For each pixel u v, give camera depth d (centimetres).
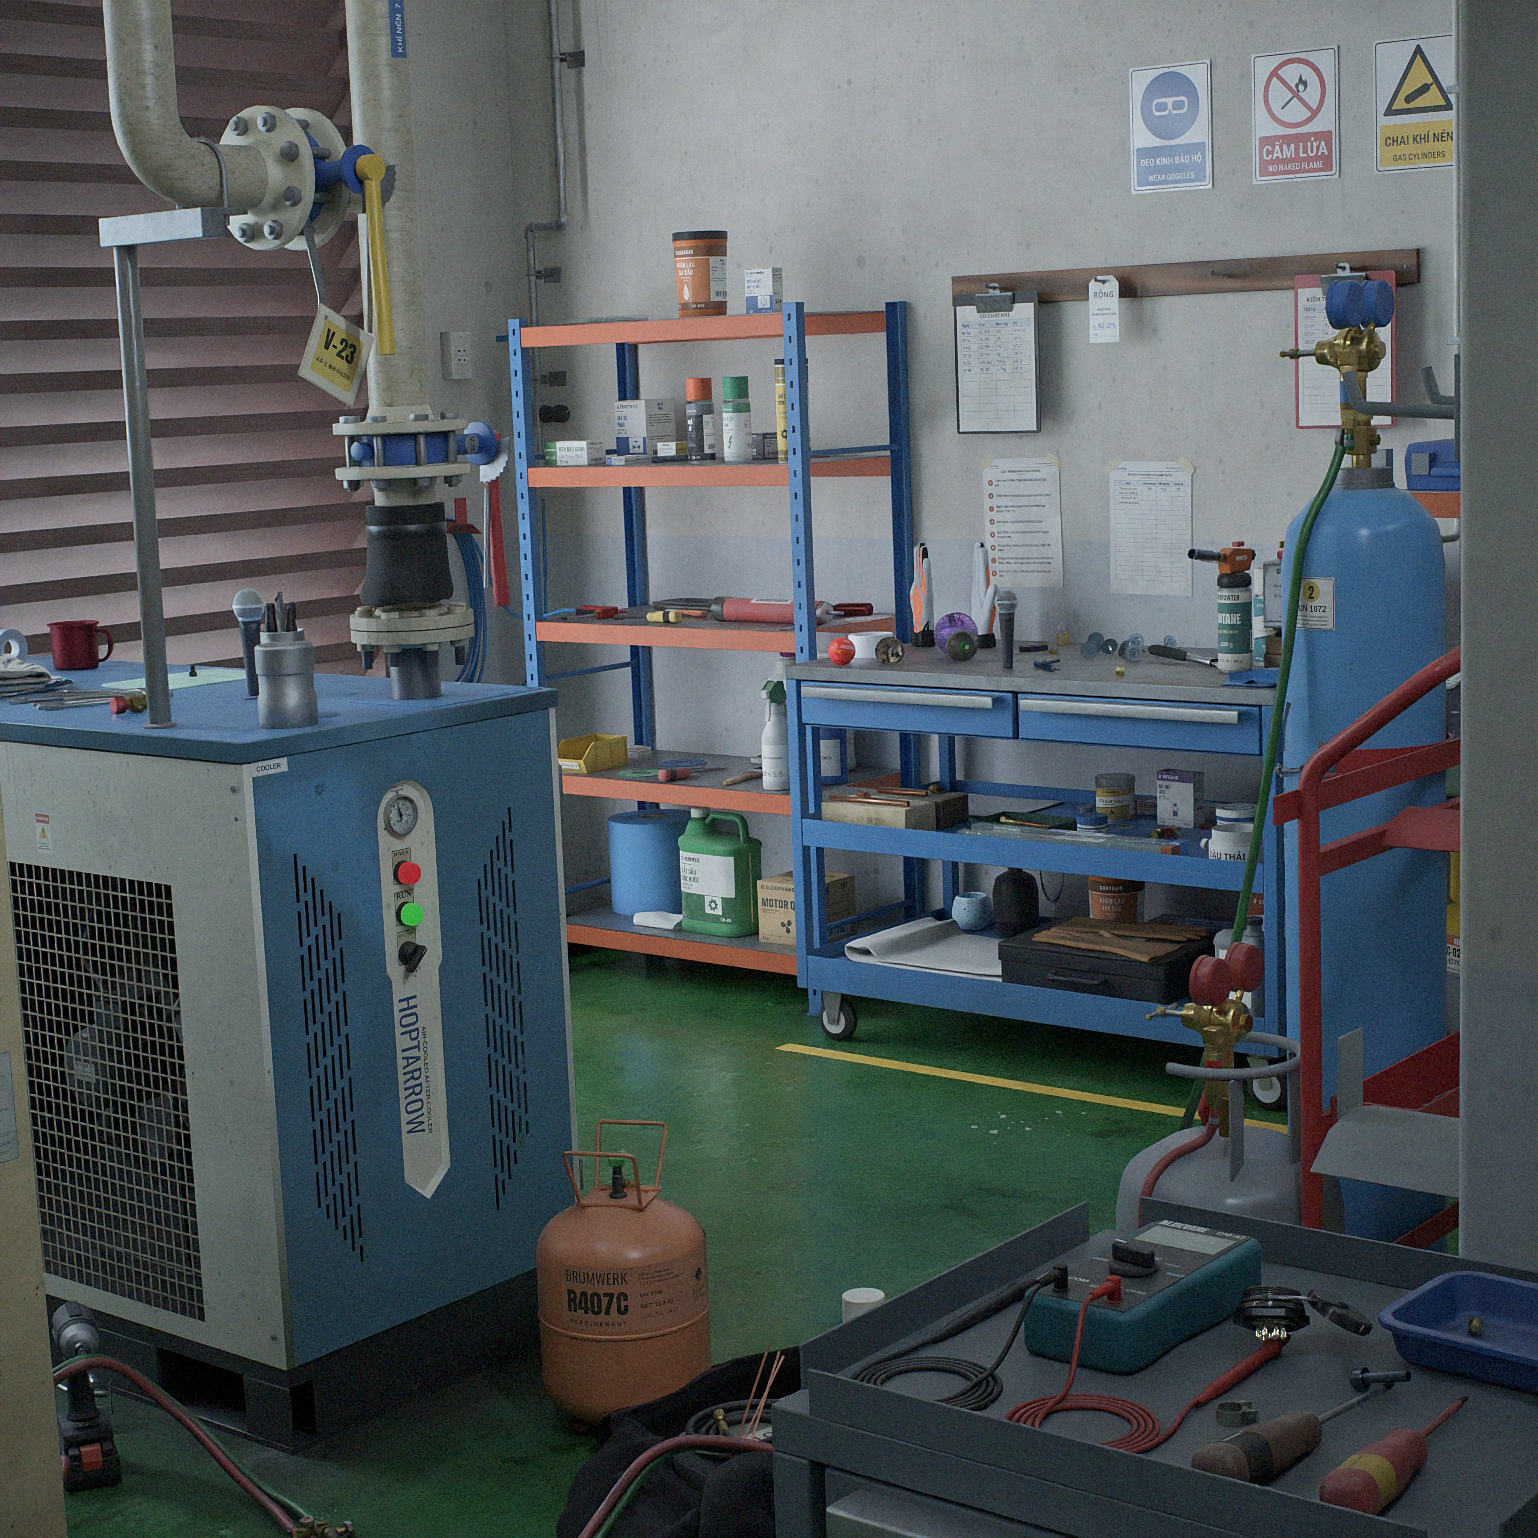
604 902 706.0
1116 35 570.5
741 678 664.3
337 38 619.5
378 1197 379.0
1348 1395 160.3
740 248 644.5
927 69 602.6
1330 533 345.6
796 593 594.9
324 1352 372.7
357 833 371.2
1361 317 346.2
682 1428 369.8
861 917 619.8
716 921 633.2
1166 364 574.7
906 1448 156.2
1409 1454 146.6
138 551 367.9
